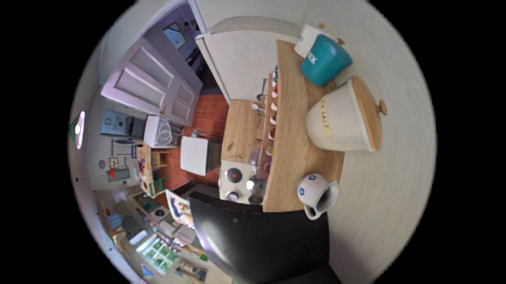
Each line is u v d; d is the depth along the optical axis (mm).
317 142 161
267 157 451
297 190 168
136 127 1897
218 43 254
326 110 106
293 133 184
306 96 188
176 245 781
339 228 95
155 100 706
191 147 1005
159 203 1777
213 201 222
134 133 1886
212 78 1946
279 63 192
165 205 1790
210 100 1919
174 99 1113
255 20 194
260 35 210
